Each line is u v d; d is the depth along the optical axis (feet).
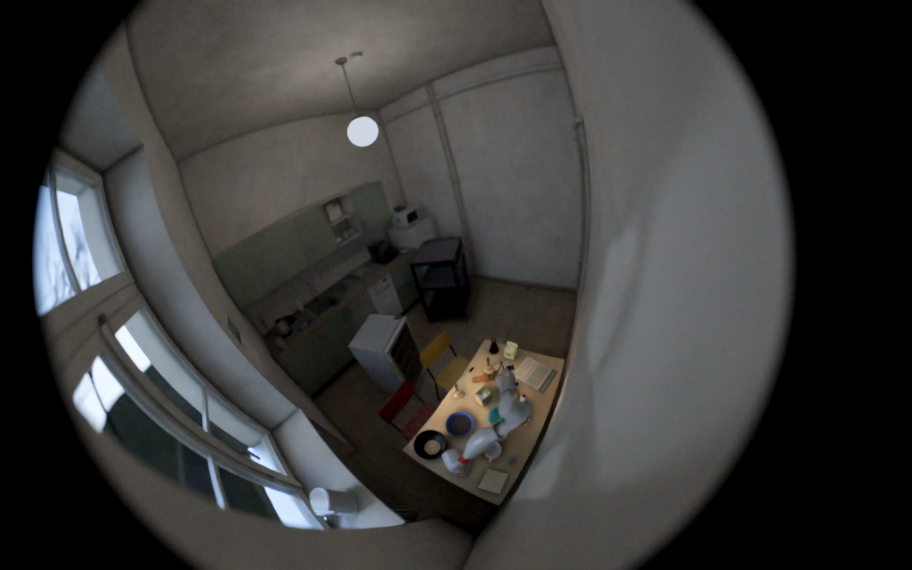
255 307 7.189
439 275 9.861
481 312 10.005
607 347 0.978
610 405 0.559
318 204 8.137
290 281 8.341
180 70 1.211
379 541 0.878
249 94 3.691
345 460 3.782
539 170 7.460
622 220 0.997
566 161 6.538
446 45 4.639
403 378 6.402
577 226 7.477
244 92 3.453
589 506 0.210
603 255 1.835
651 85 0.235
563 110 5.537
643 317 0.508
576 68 1.779
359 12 2.363
